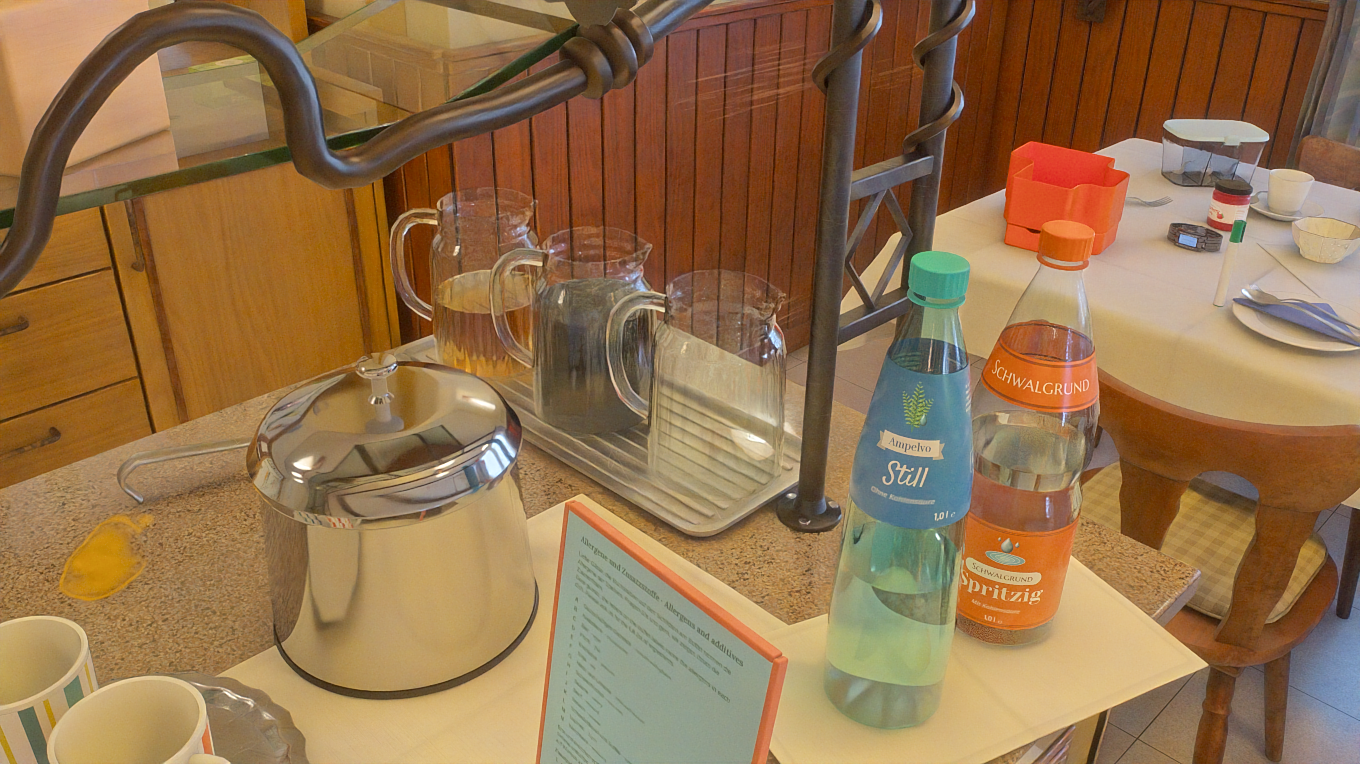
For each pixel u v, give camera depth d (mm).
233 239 2164
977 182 3635
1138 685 795
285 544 745
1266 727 1866
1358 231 1896
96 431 2102
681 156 2638
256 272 2222
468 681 794
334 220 2304
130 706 641
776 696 509
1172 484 1404
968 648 828
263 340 2286
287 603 771
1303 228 1946
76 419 2067
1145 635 843
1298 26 2840
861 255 3311
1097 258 1901
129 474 1019
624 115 2467
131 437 2156
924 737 750
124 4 526
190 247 2108
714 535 951
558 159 2380
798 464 1044
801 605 873
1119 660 818
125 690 636
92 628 835
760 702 514
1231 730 1963
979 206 2119
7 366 1946
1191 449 1355
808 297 3197
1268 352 1598
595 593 597
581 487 1012
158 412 2178
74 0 498
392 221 2464
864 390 3041
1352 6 2587
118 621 843
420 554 735
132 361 2105
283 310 2294
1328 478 1299
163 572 896
